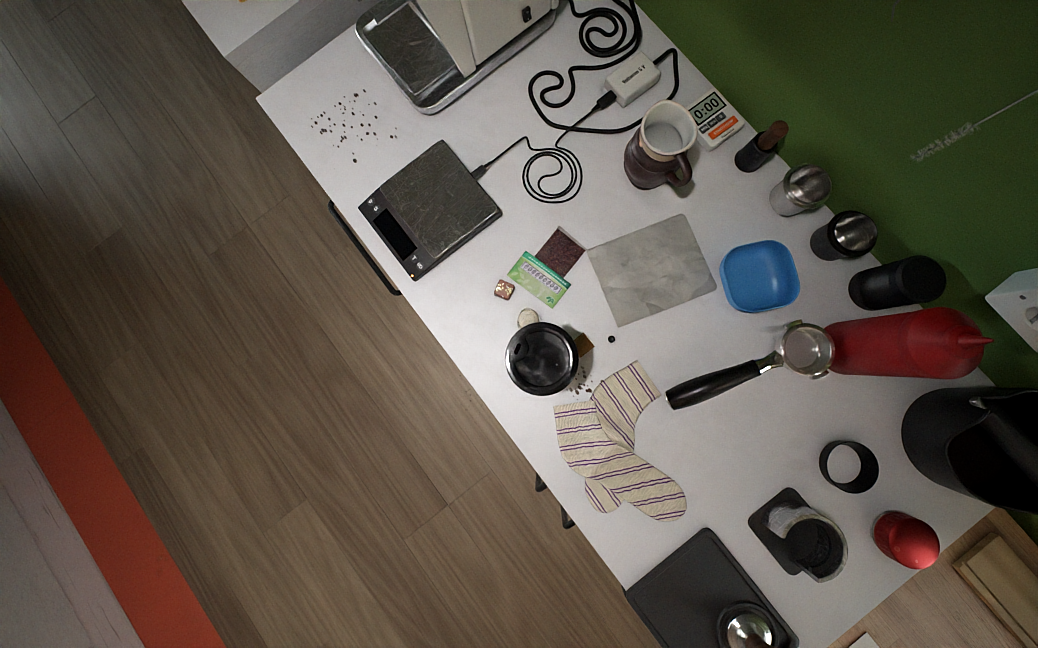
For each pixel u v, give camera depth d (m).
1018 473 0.643
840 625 0.664
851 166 0.651
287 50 0.909
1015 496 0.616
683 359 0.723
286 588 1.584
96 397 1.708
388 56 0.784
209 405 1.679
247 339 1.701
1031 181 0.477
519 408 0.729
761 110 0.723
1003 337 0.627
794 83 0.640
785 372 0.712
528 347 0.592
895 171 0.599
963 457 0.668
